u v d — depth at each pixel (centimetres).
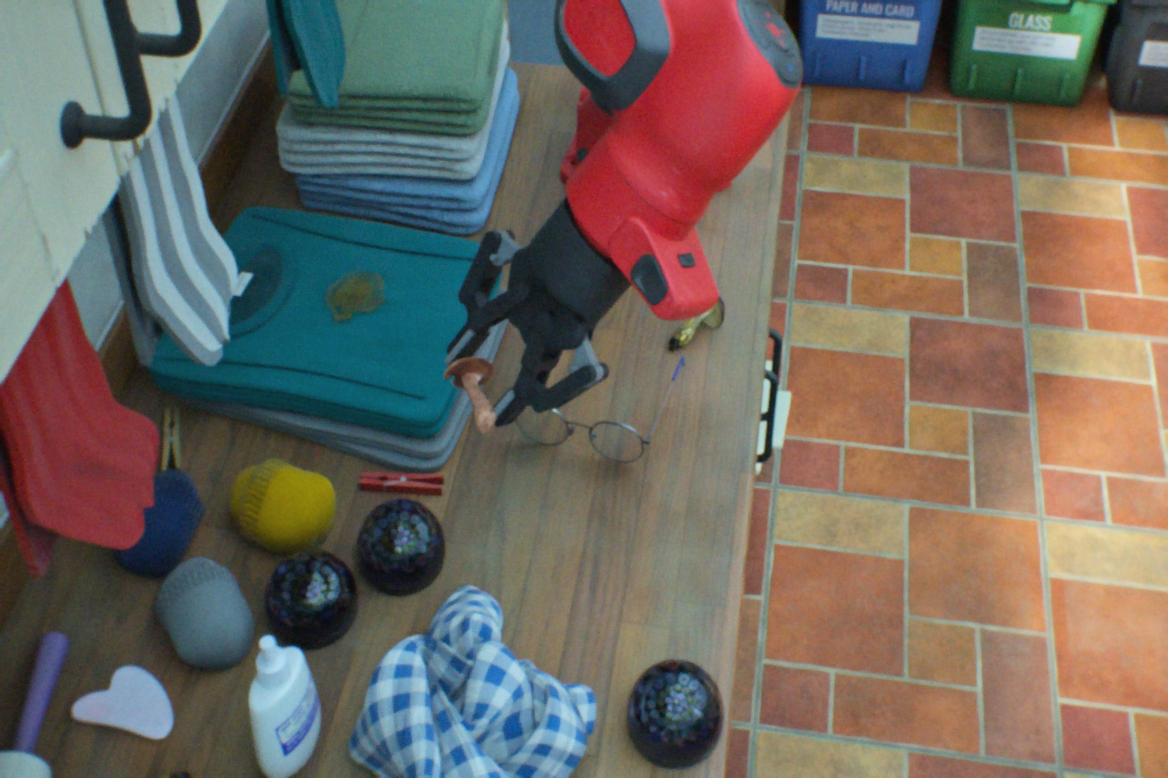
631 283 102.3
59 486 75.5
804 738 219.4
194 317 90.9
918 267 292.1
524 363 109.8
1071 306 284.2
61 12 61.0
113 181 67.1
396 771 109.0
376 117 149.2
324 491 124.9
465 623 111.8
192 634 114.7
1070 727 220.5
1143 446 259.2
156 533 121.7
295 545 123.6
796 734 220.1
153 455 87.1
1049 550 243.4
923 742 218.8
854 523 247.5
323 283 141.4
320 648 119.2
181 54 66.3
